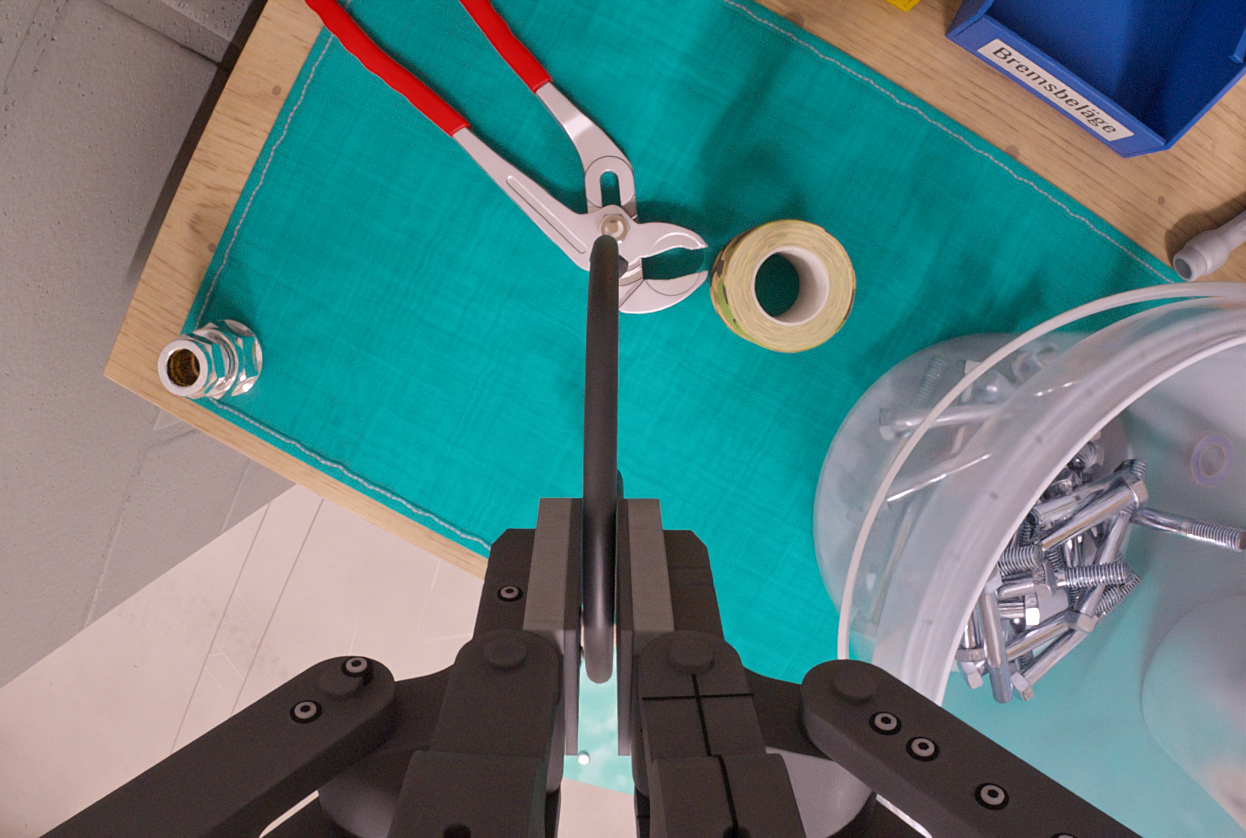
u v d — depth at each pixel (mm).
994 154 366
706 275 364
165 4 334
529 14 356
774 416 388
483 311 380
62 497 464
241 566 1347
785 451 391
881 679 97
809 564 400
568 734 115
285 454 394
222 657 1376
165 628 1368
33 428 399
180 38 360
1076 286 376
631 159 368
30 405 387
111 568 586
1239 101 359
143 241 422
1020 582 336
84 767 1423
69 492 470
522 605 119
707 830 72
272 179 370
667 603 113
